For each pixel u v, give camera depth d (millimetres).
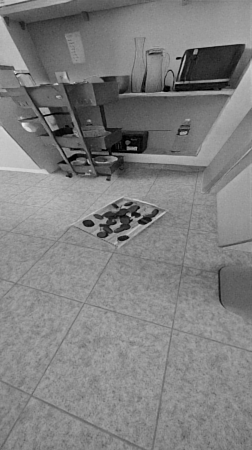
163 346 453
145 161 1347
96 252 720
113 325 498
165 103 962
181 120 1045
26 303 562
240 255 674
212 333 471
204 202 976
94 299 562
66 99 640
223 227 669
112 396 385
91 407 373
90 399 383
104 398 383
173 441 333
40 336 485
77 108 1119
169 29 670
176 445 329
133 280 610
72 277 631
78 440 339
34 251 741
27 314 534
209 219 856
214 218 860
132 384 399
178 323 495
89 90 607
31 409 375
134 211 869
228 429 341
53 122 1004
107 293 576
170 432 342
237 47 606
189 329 481
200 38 676
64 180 1295
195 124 1051
